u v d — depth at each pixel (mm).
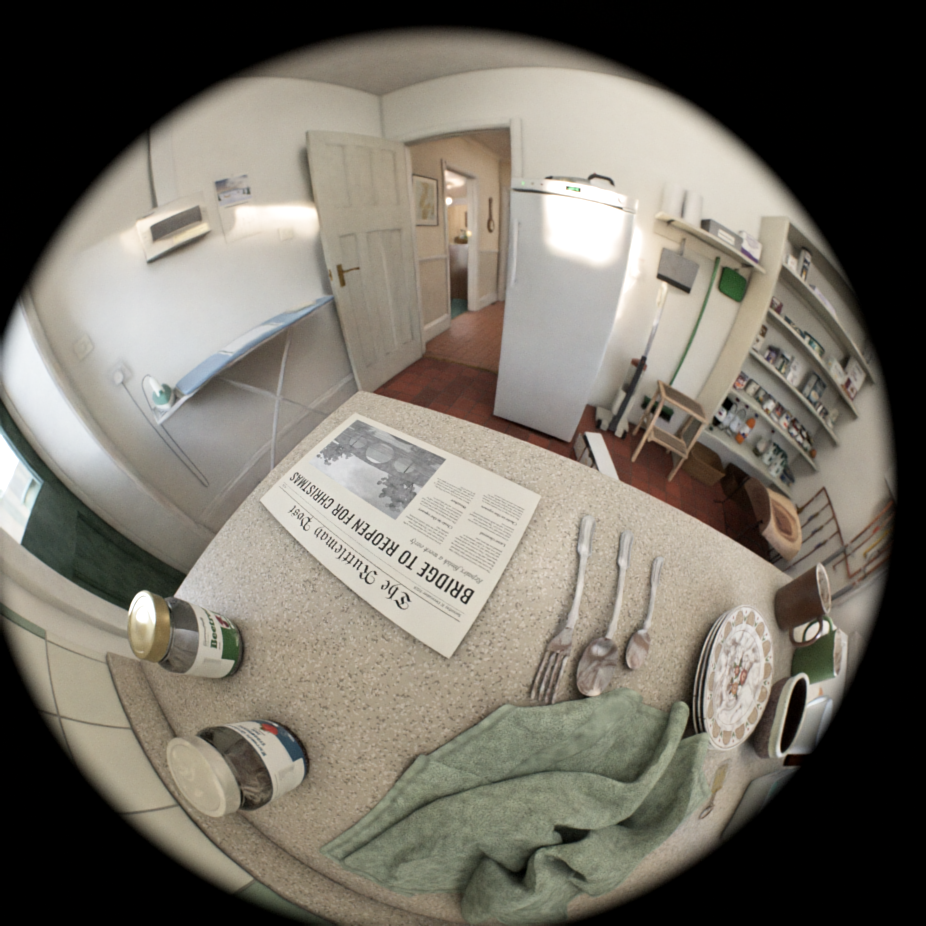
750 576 171
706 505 1192
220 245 576
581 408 1292
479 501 271
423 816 84
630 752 98
